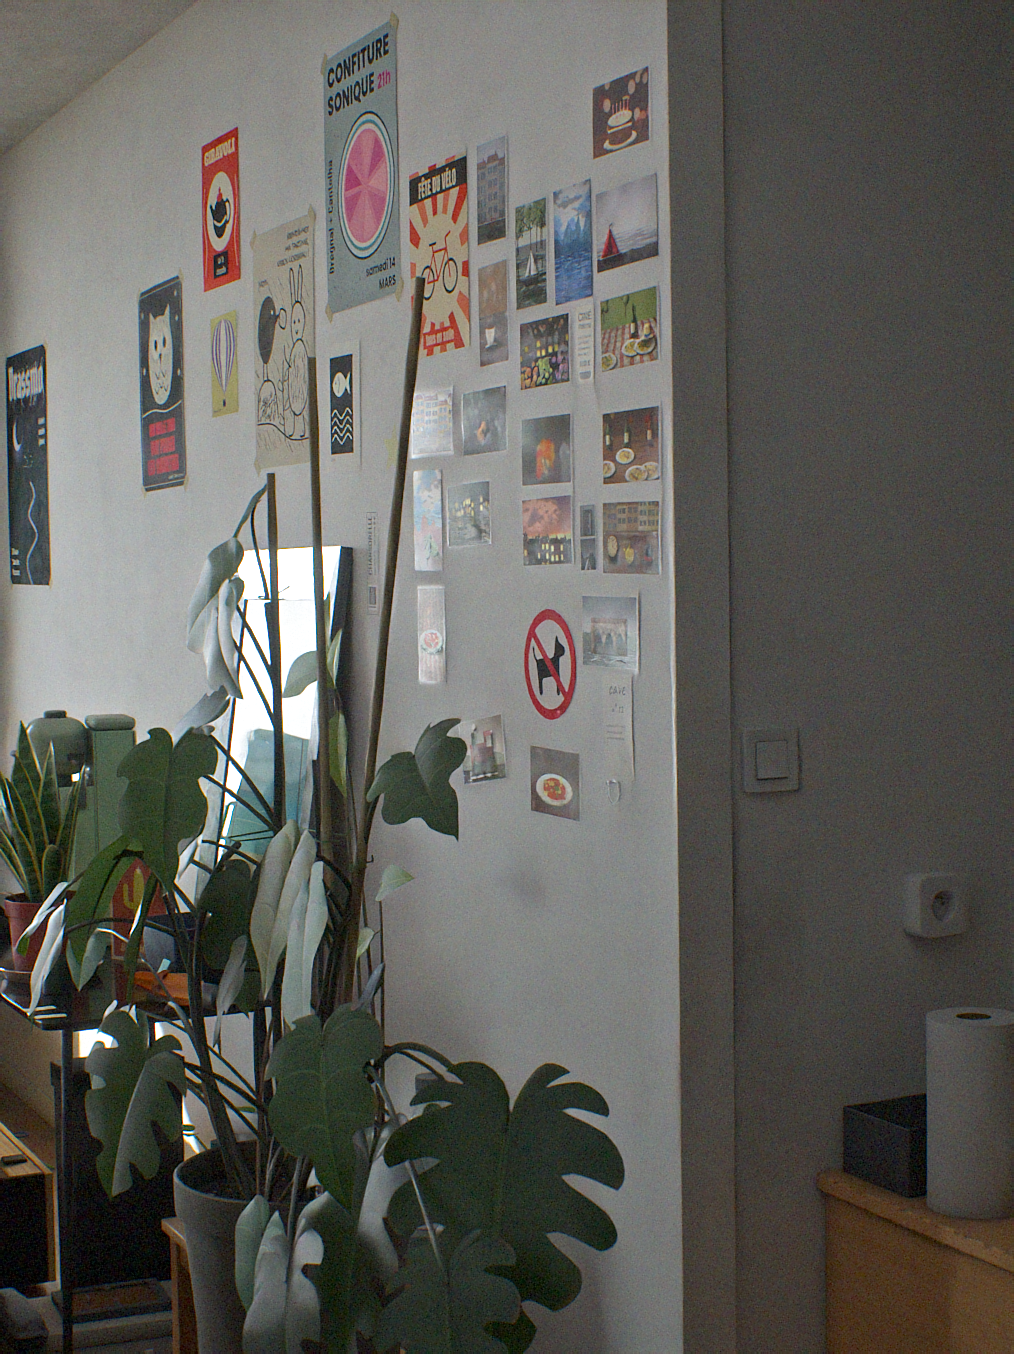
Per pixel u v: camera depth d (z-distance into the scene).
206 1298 2.499
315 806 2.548
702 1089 2.570
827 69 2.613
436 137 3.087
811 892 2.646
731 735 2.584
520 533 2.892
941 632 2.723
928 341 2.697
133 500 4.513
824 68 2.611
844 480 2.646
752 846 2.604
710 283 2.533
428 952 3.218
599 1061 2.744
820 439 2.628
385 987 3.373
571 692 2.775
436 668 3.150
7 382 5.485
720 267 2.539
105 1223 3.827
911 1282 2.504
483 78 2.942
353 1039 1.936
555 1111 1.891
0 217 5.500
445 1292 1.818
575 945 2.792
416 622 3.213
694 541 2.536
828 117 2.616
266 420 3.763
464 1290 1.805
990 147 2.732
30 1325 3.388
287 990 2.115
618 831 2.678
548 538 2.816
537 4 2.791
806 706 2.633
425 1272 1.838
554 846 2.835
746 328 2.573
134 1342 3.608
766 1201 2.633
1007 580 2.769
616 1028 2.701
